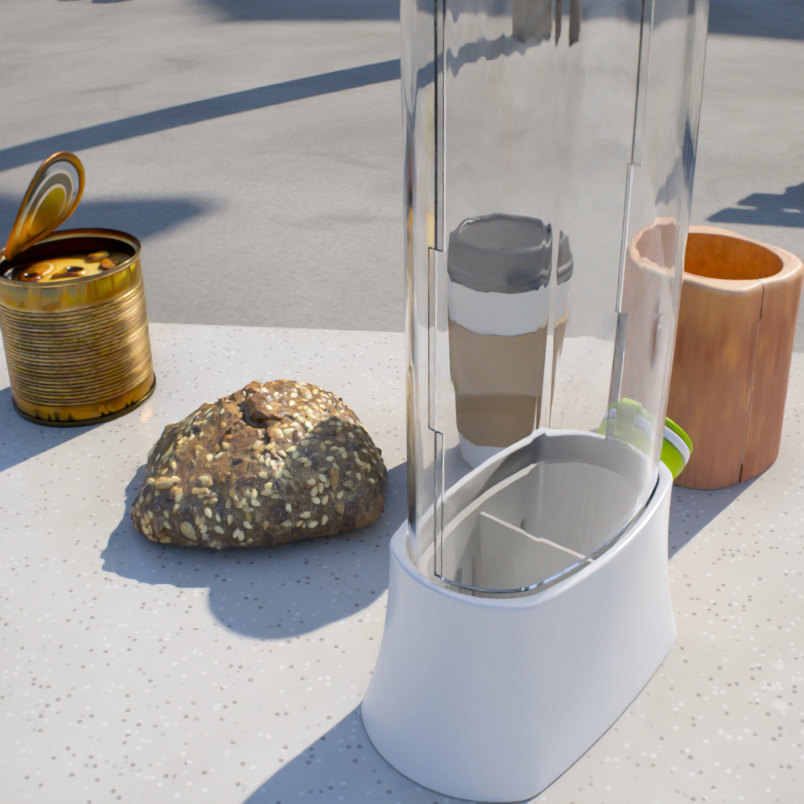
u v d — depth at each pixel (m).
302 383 0.485
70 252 0.561
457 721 0.314
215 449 0.442
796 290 0.454
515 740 0.313
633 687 0.355
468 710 0.312
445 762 0.319
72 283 0.492
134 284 0.523
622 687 0.348
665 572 0.368
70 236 0.558
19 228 0.502
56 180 0.514
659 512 0.342
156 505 0.429
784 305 0.449
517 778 0.316
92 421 0.526
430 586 0.304
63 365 0.510
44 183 0.504
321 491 0.430
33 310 0.497
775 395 0.471
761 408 0.467
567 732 0.326
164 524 0.427
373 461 0.452
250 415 0.453
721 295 0.432
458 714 0.313
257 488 0.426
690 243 0.496
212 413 0.460
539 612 0.298
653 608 0.359
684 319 0.446
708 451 0.465
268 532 0.425
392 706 0.331
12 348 0.515
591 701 0.333
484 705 0.310
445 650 0.309
